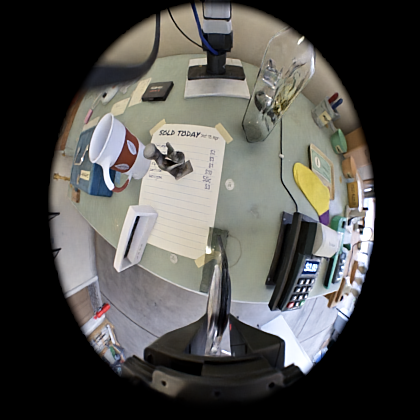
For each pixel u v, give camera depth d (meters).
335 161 0.231
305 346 0.919
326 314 0.927
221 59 0.174
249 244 0.232
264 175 0.234
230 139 0.235
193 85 0.231
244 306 0.973
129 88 0.246
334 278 0.198
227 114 0.237
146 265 0.234
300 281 0.139
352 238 0.242
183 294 0.984
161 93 0.225
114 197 0.238
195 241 0.233
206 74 0.221
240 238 0.232
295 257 0.164
